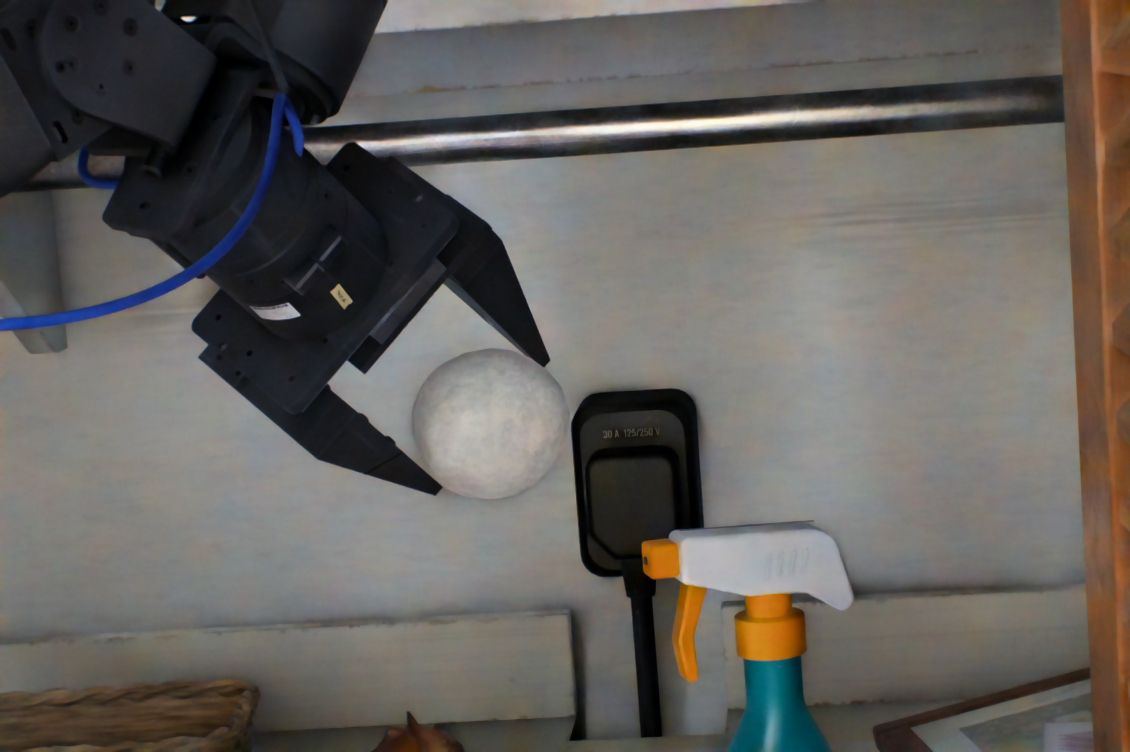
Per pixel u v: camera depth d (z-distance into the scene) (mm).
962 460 1805
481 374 1141
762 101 1449
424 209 1086
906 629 1775
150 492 1856
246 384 1115
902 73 1768
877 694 1783
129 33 965
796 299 1797
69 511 1863
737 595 1832
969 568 1815
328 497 1846
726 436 1816
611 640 1844
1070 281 1780
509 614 1804
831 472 1813
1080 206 926
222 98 1016
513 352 1161
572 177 1798
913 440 1805
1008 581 1815
